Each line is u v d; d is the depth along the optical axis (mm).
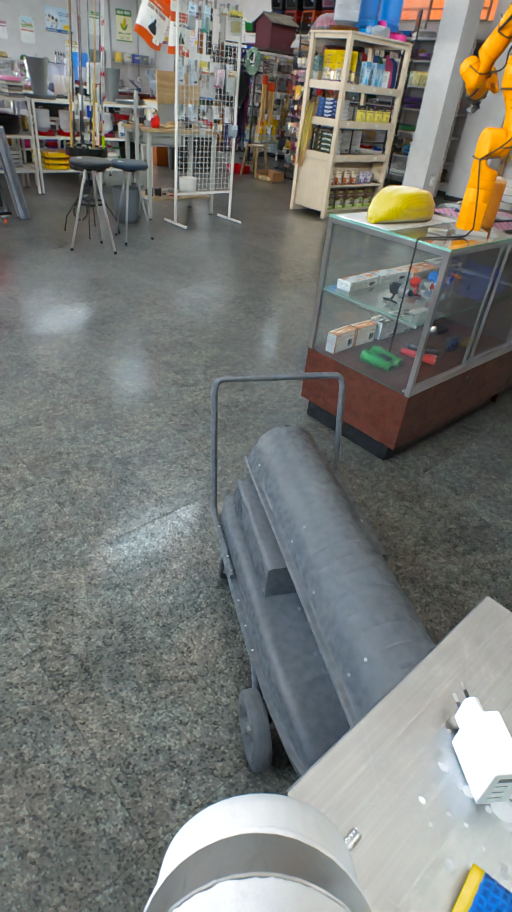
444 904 363
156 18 4635
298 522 1281
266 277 4373
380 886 368
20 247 4452
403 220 2027
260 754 1139
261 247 5159
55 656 1422
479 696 493
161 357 2971
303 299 4003
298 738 1079
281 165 10649
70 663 1409
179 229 5462
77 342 3034
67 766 1201
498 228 2176
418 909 359
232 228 5712
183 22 4734
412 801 414
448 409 2435
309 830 195
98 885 1032
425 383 2191
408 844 390
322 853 167
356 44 6347
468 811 412
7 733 1248
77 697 1335
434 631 1603
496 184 2065
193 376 2819
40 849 1071
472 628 557
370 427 2298
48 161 6157
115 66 13023
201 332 3312
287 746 1116
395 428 2198
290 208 6914
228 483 2102
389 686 927
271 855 157
